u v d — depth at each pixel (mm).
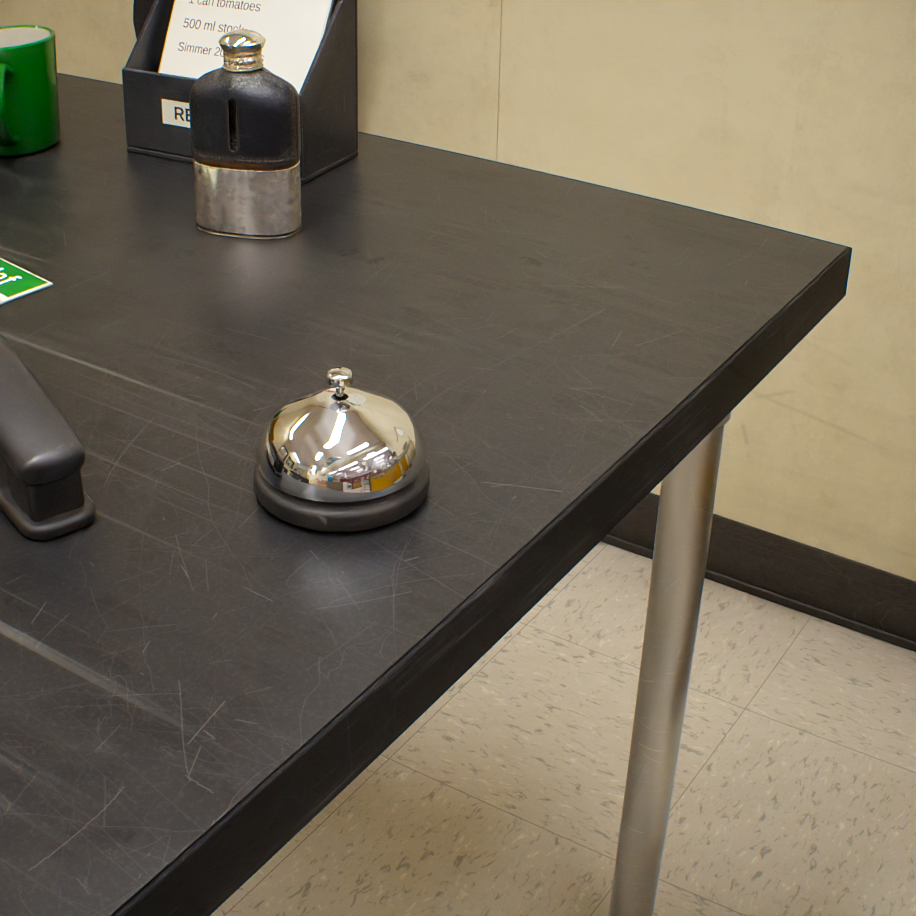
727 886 1446
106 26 2115
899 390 1661
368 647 588
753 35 1572
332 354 818
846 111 1551
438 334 843
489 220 1004
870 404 1690
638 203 1042
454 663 621
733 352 832
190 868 487
